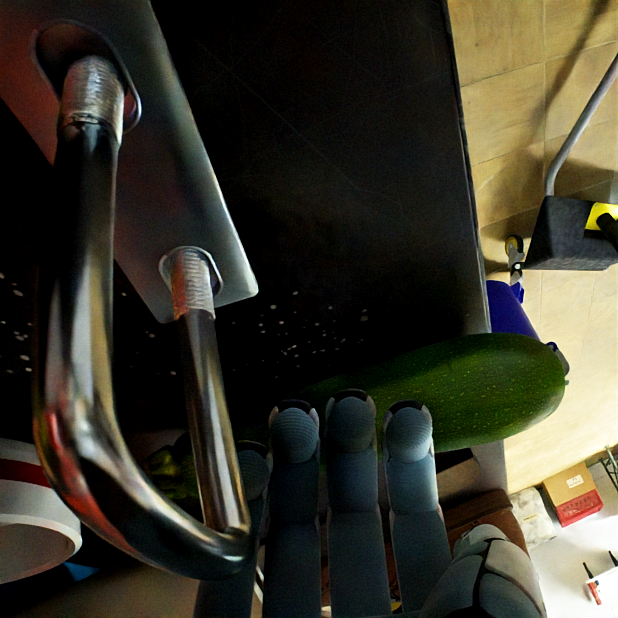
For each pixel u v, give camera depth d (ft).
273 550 0.467
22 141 0.340
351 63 0.398
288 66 0.380
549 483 15.086
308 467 0.482
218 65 0.357
